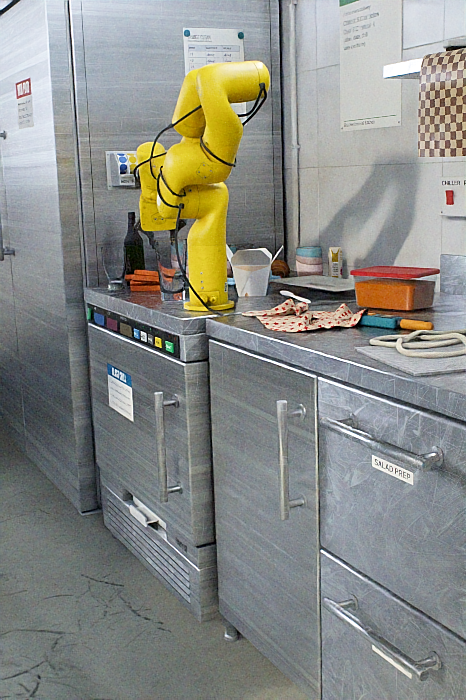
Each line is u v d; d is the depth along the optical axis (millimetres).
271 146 2946
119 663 2209
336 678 1694
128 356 2402
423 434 1366
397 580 1474
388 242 2537
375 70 2491
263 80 1950
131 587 2618
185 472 2131
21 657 2251
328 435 1617
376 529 1512
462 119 1807
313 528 1706
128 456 2501
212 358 2032
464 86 1790
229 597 2105
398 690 1510
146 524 2426
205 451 2119
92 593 2588
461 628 1338
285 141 2980
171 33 2727
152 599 2539
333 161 2738
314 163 2836
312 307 2137
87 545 2930
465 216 2189
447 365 1439
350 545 1593
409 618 1456
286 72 2923
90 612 2475
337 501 1616
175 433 2159
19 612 2488
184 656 2231
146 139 2745
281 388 1755
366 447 1511
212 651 2250
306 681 1805
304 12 2786
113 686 2109
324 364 1593
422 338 1678
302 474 1720
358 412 1520
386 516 1481
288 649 1861
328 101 2724
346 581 1620
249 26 2841
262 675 2135
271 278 2658
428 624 1411
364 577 1570
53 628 2393
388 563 1492
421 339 1680
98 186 2700
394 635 1501
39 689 2106
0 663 2226
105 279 2758
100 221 2720
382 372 1437
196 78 1918
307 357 1643
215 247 2125
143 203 2352
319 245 2867
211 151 1992
